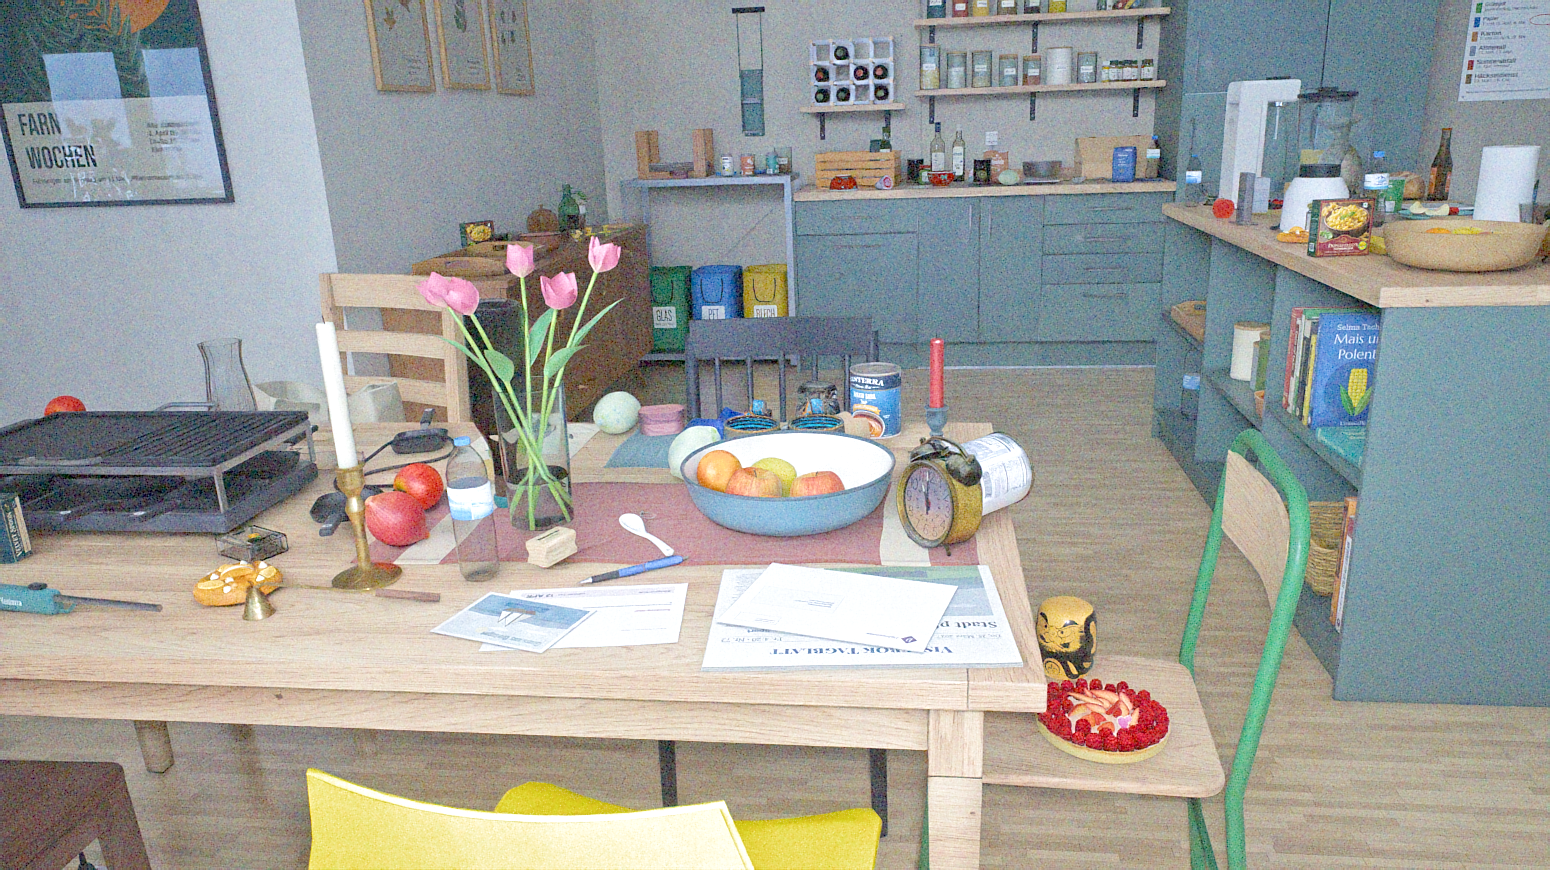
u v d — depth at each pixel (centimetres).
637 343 491.8
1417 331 206.9
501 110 442.8
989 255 517.1
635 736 115.4
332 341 121.2
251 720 121.1
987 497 137.0
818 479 136.6
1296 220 285.2
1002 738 142.7
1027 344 534.2
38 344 339.6
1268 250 272.3
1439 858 183.1
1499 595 220.5
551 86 501.9
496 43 431.8
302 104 306.0
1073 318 521.2
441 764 220.8
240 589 124.1
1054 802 201.6
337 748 227.9
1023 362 537.2
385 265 347.9
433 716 117.9
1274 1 467.6
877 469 146.7
